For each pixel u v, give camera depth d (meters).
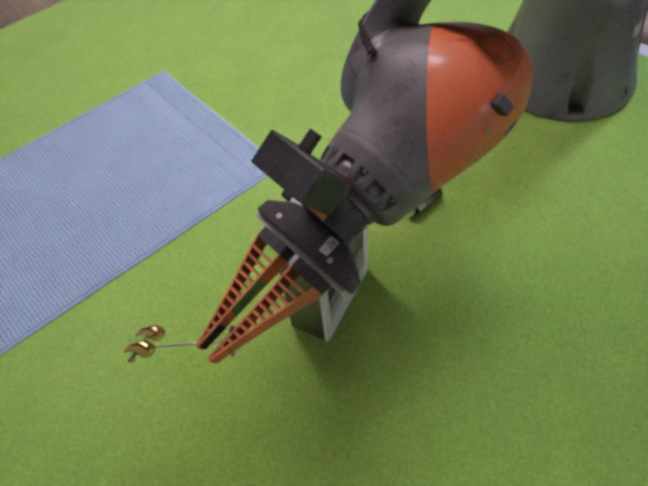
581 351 0.699
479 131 0.505
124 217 0.875
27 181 0.936
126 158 0.951
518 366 0.694
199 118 0.998
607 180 0.855
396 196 0.508
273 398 0.692
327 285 0.524
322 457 0.647
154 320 0.767
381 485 0.625
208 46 1.125
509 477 0.621
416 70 0.495
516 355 0.702
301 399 0.689
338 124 0.967
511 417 0.658
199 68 1.085
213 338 0.542
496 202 0.845
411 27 0.528
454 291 0.761
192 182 0.909
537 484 0.614
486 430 0.652
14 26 1.216
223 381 0.709
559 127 0.927
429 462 0.636
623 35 0.853
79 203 0.899
